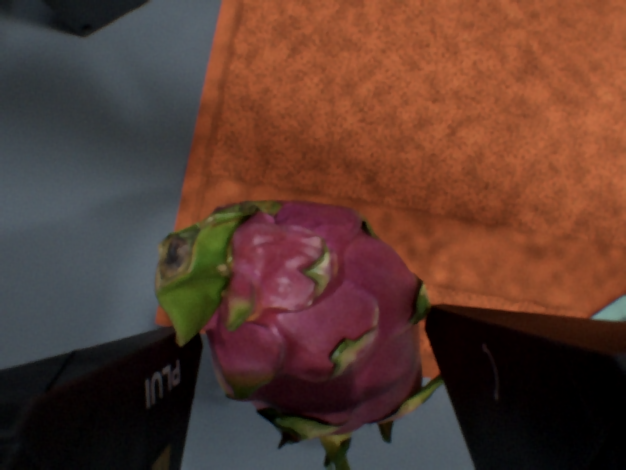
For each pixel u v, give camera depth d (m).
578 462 0.065
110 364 0.079
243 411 0.213
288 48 0.224
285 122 0.220
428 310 0.141
